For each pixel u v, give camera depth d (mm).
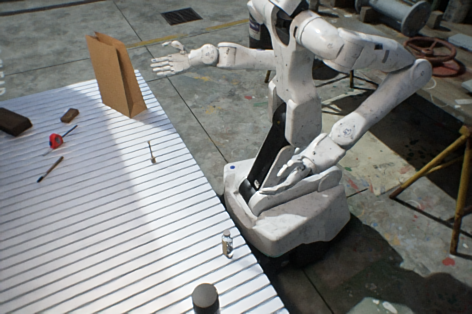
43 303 1030
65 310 1014
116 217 1250
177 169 1403
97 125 1612
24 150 1498
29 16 4308
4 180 1377
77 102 1742
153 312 1005
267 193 1095
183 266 1100
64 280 1078
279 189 1097
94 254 1146
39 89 3180
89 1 4635
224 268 1092
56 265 1114
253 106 2956
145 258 1123
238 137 2676
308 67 1308
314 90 1353
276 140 1547
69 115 1634
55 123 1630
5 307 1026
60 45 3776
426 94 1718
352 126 1110
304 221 1652
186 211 1251
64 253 1143
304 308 1745
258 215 1713
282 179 1889
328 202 1726
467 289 1806
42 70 3414
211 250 1138
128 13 4363
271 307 1006
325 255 1945
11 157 1474
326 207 1713
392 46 1076
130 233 1191
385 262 1915
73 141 1534
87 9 4457
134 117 1658
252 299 1023
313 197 1746
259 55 1443
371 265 1902
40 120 1643
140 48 3719
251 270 1086
